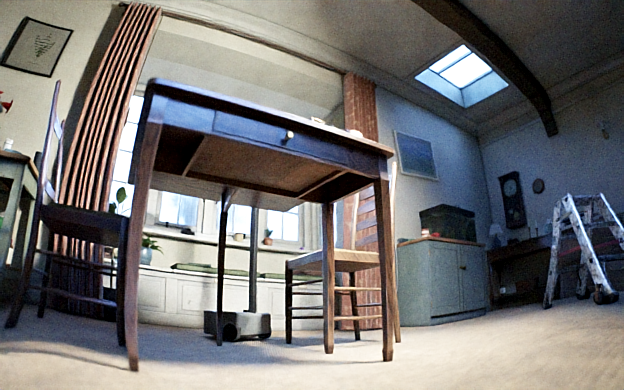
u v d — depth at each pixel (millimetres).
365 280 2696
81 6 2051
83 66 1995
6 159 1200
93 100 1898
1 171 1175
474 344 1083
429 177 3705
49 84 1803
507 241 3760
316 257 1510
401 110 3820
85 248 1721
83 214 967
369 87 3314
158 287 2308
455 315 2754
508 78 3240
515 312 2461
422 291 2690
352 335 2180
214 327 1678
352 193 1309
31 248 815
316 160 1031
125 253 1006
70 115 1878
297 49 3191
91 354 639
